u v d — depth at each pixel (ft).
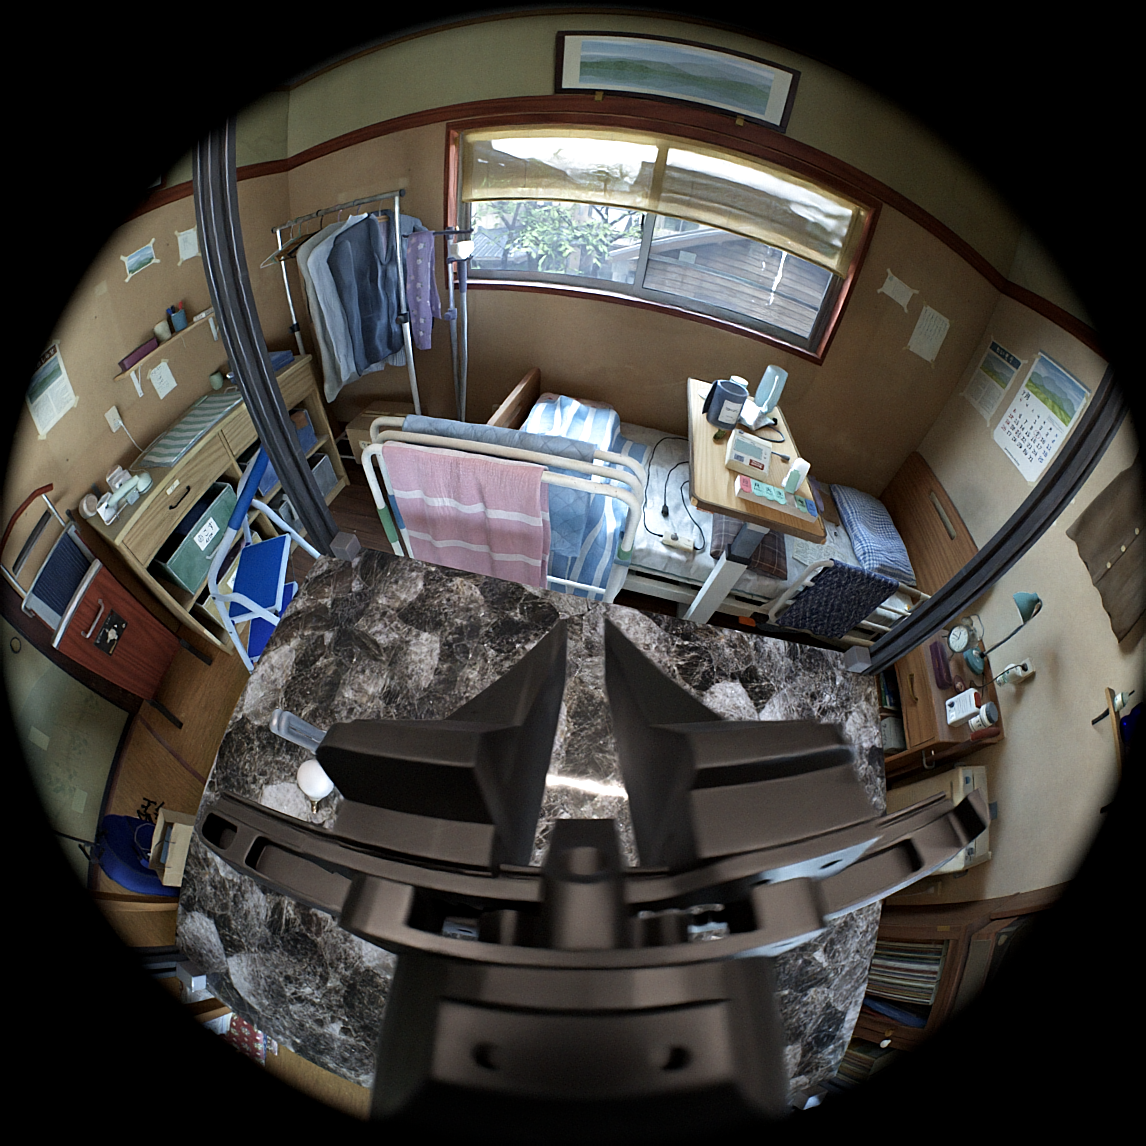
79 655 1.492
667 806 0.192
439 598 1.926
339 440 6.571
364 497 5.984
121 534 1.936
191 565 3.101
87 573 1.577
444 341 5.337
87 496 1.806
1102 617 1.071
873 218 2.246
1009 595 2.563
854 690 1.820
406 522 2.485
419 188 3.170
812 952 0.963
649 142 2.455
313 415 4.908
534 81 1.762
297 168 2.420
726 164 2.474
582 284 4.529
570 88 1.813
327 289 3.263
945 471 3.923
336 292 3.400
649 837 0.231
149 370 2.328
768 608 4.351
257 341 0.973
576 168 2.929
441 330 5.174
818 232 2.830
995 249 1.420
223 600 2.374
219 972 0.515
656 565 4.278
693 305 4.365
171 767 2.802
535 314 4.790
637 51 1.157
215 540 3.454
